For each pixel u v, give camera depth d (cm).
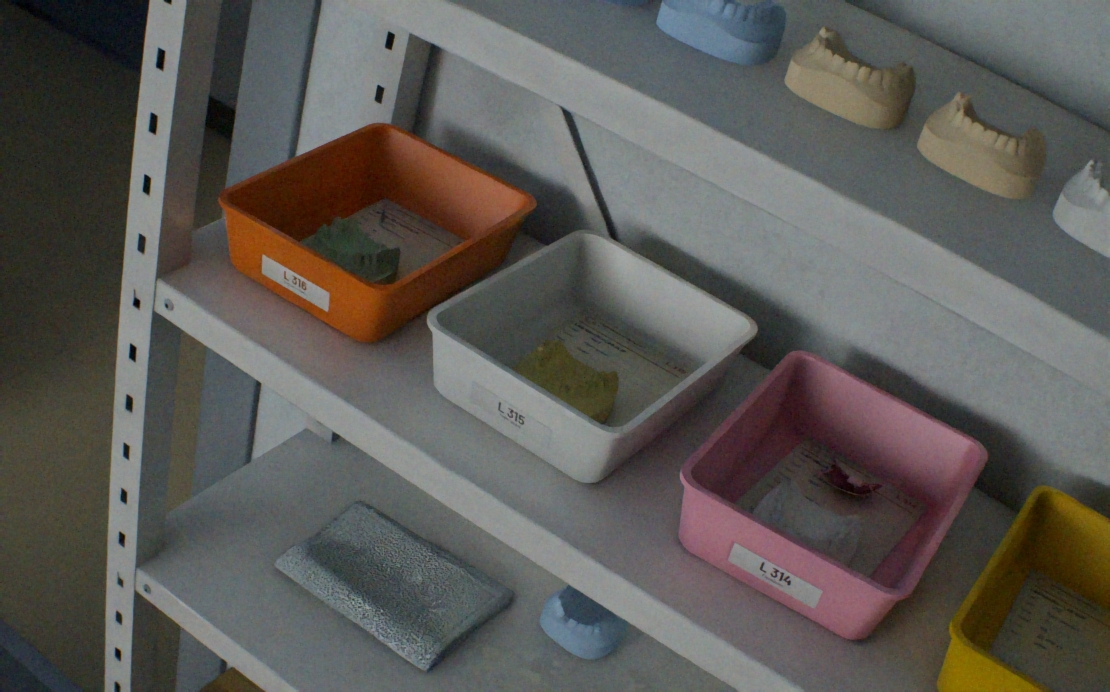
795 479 102.0
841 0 98.0
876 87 79.2
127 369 110.1
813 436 106.6
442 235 117.4
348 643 120.2
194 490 162.3
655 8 87.1
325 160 113.7
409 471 96.8
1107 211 73.5
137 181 100.9
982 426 106.2
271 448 153.1
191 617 119.1
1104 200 73.7
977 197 76.0
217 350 103.2
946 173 77.5
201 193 348.2
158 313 106.3
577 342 109.5
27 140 349.9
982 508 105.2
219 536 126.6
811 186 72.5
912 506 102.5
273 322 103.1
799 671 86.8
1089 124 91.1
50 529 246.0
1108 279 72.0
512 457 97.3
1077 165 84.2
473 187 116.5
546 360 102.1
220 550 125.3
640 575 90.7
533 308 109.5
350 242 110.3
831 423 105.8
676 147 76.0
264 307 104.3
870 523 99.8
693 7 82.6
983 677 83.8
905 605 94.1
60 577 237.6
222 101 369.9
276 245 102.6
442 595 126.2
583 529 93.0
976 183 77.1
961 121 77.1
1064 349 68.1
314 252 100.7
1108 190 77.8
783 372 103.0
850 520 94.3
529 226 122.6
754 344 114.8
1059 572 99.6
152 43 94.6
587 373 103.8
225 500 130.6
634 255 110.8
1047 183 80.4
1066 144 86.7
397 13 82.6
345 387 99.1
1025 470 105.5
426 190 118.7
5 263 305.9
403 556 128.9
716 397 108.7
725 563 91.8
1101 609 97.7
